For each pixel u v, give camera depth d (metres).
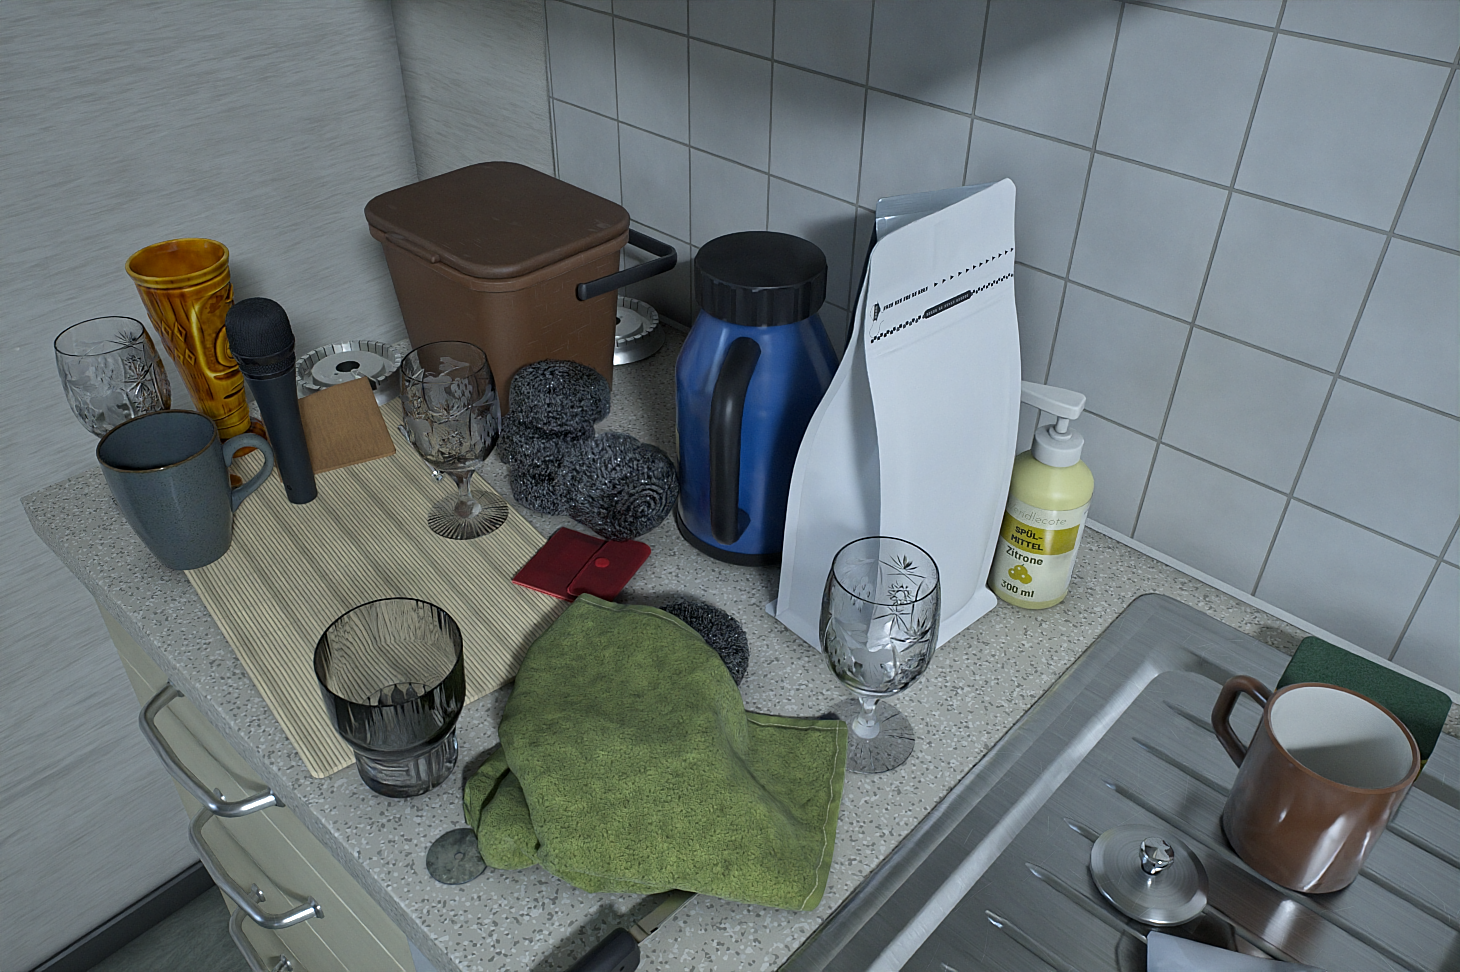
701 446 0.839
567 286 0.971
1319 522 0.804
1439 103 0.645
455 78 1.302
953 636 0.834
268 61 1.249
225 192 1.274
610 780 0.661
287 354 0.860
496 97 1.264
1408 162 0.668
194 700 0.810
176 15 1.160
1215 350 0.801
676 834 0.643
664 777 0.662
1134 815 0.714
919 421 0.697
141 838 1.564
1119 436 0.887
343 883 0.828
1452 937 0.650
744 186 1.048
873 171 0.939
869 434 0.735
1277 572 0.844
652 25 1.040
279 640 0.816
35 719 1.371
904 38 0.865
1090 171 0.808
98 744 1.451
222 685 0.786
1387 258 0.698
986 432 0.746
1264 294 0.760
